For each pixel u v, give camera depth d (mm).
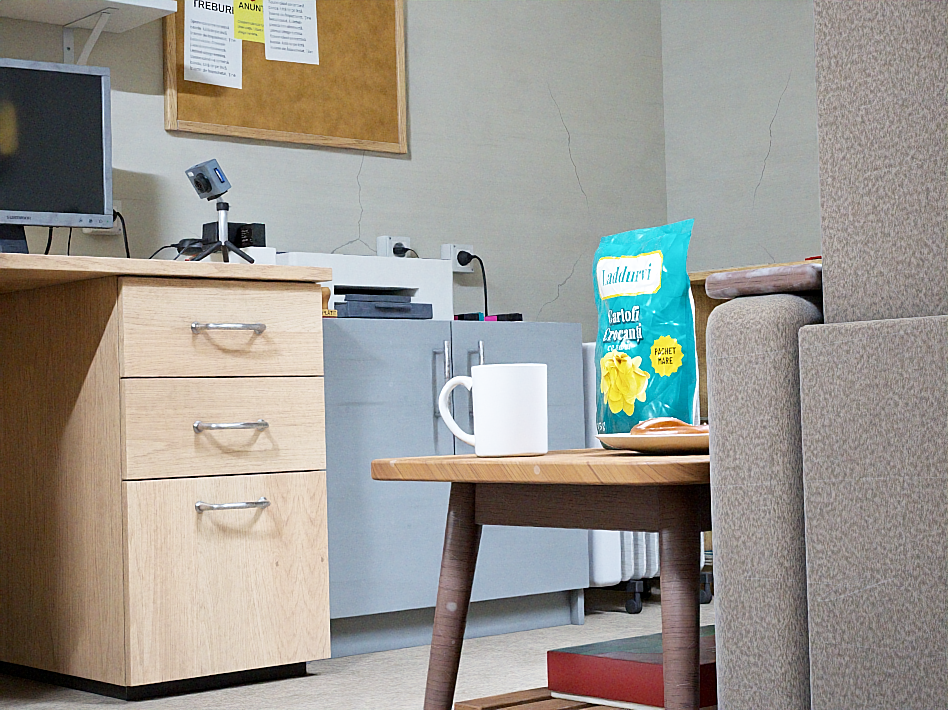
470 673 3039
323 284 3450
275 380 3008
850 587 1327
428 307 3570
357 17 4017
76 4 3348
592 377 3789
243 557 2947
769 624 1388
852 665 1326
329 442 3239
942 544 1264
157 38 3674
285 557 3005
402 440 3356
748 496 1405
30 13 3410
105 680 2855
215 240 3119
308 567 3037
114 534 2833
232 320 2954
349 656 3299
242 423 2905
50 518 3007
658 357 1876
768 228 4453
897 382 1294
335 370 3256
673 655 1550
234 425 2895
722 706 1430
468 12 4271
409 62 4137
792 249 4393
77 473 2931
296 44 3895
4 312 3146
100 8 3385
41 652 3032
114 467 2833
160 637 2833
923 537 1277
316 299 3074
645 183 4672
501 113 4330
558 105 4465
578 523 1685
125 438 2809
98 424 2875
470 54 4269
